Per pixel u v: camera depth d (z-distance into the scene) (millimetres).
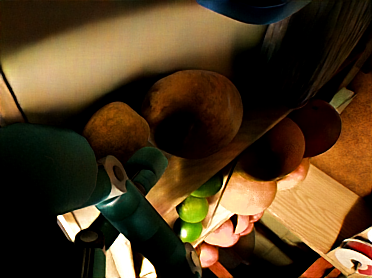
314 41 300
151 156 205
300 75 333
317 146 487
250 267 1833
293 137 407
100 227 157
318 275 996
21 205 66
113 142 225
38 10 167
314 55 308
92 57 211
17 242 2143
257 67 366
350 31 306
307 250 1325
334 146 912
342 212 934
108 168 98
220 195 510
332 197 959
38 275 2729
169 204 373
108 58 221
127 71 242
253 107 417
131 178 210
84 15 186
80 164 76
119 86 249
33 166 66
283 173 425
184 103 238
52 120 228
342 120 845
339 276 1260
